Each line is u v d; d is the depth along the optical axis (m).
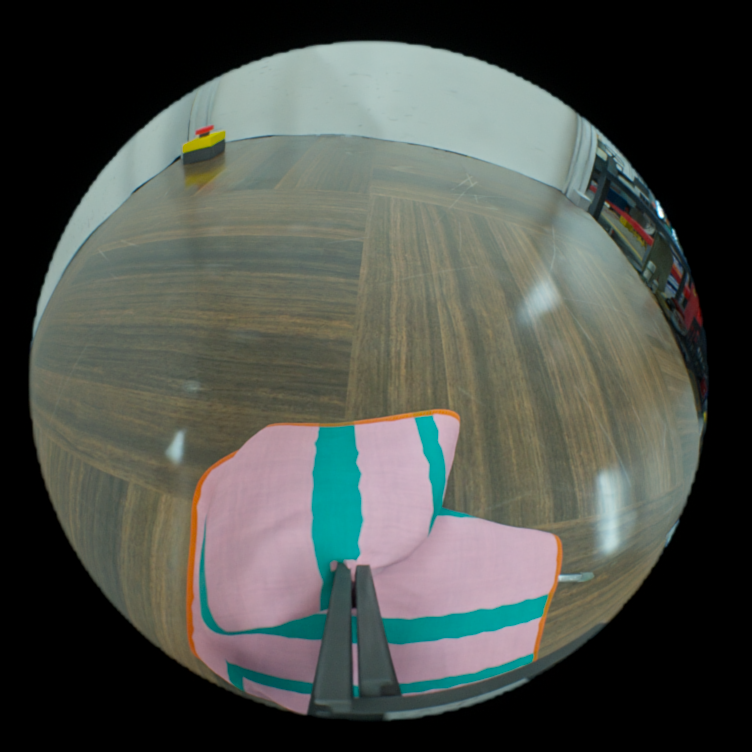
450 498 0.158
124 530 0.119
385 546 0.099
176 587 0.110
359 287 0.240
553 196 0.516
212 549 0.098
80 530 0.104
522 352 0.223
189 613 0.102
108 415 0.155
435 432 0.148
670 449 0.188
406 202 0.342
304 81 0.410
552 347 0.232
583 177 0.489
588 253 0.367
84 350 0.178
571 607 0.118
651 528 0.143
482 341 0.223
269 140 0.509
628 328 0.276
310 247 0.265
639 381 0.230
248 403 0.175
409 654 0.104
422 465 0.130
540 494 0.162
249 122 0.501
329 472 0.119
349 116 0.518
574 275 0.311
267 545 0.092
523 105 0.401
